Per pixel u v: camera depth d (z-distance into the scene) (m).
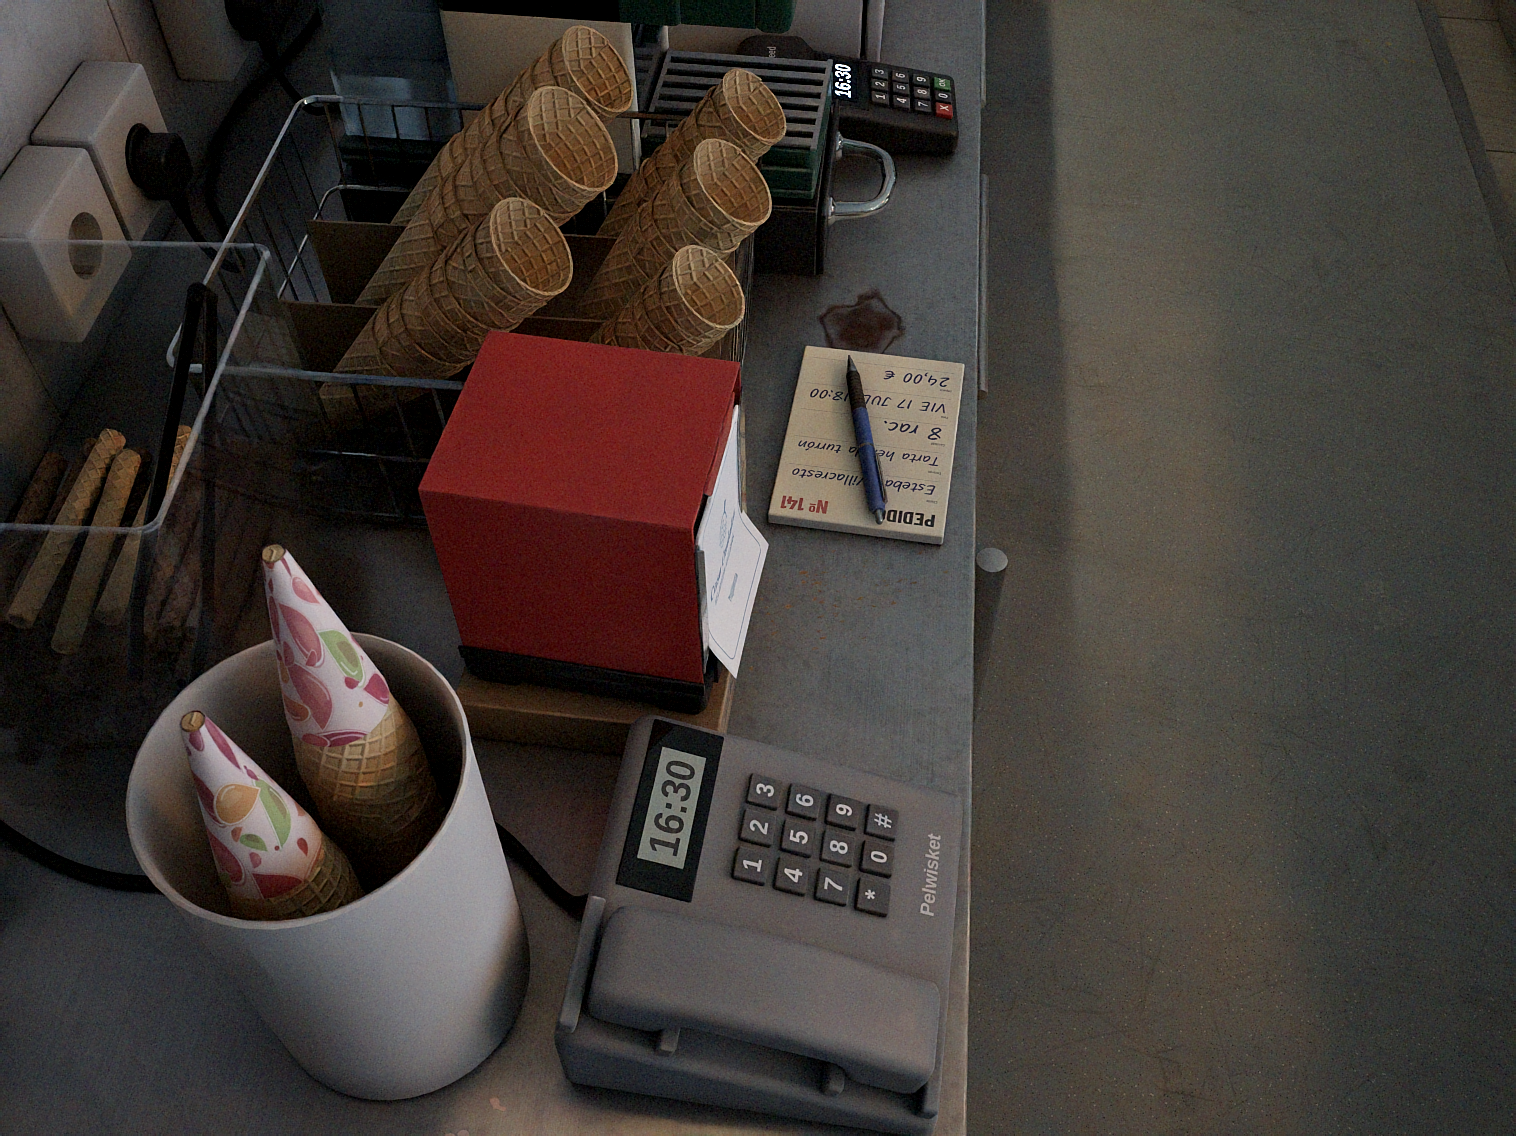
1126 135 2.655
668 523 0.626
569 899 0.706
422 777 0.585
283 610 0.489
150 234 1.021
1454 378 2.258
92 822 0.744
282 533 0.703
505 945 0.632
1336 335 2.320
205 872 0.598
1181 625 1.964
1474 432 2.186
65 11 0.891
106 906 0.715
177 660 0.700
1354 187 2.558
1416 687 1.899
